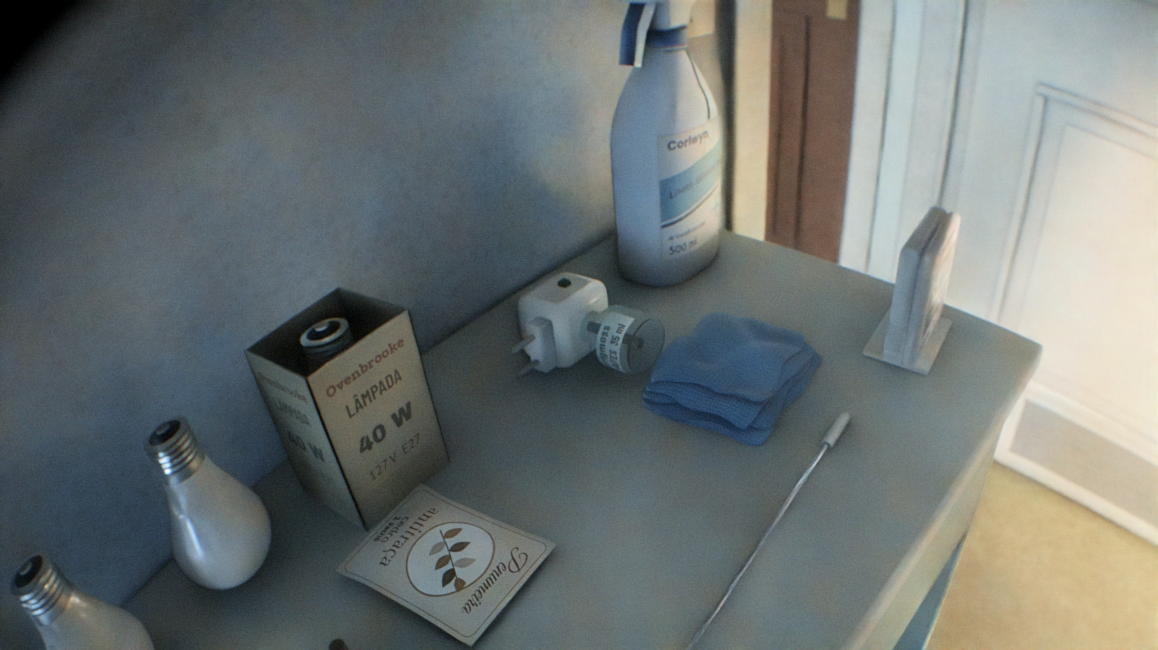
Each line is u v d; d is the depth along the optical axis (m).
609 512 0.411
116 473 0.359
